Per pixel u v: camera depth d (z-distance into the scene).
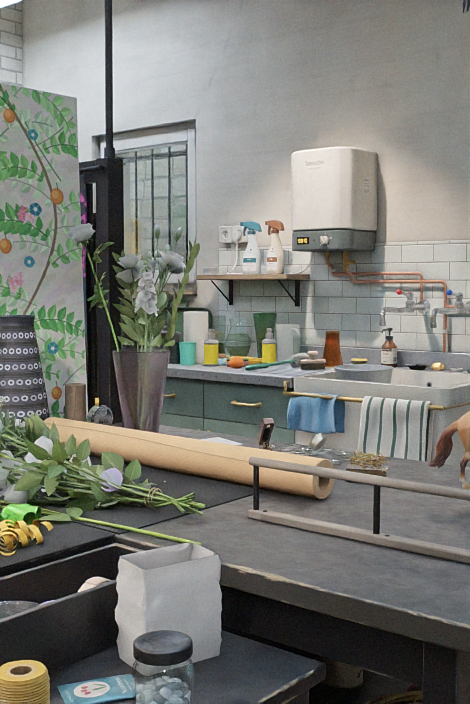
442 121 3.644
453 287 3.647
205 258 4.515
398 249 3.799
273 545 1.273
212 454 1.660
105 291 2.148
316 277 4.077
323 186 3.733
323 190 3.734
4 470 1.457
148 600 1.041
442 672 1.015
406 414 2.982
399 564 1.183
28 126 2.211
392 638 1.066
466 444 1.451
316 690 1.564
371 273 3.858
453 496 1.193
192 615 1.079
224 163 4.399
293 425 3.292
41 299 2.250
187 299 4.611
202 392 3.703
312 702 1.532
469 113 3.566
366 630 1.089
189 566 1.075
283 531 1.345
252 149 4.282
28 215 2.215
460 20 3.565
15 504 1.447
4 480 1.460
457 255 3.627
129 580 1.072
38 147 2.236
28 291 2.218
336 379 3.260
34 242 2.230
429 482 1.673
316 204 3.761
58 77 5.160
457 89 3.593
